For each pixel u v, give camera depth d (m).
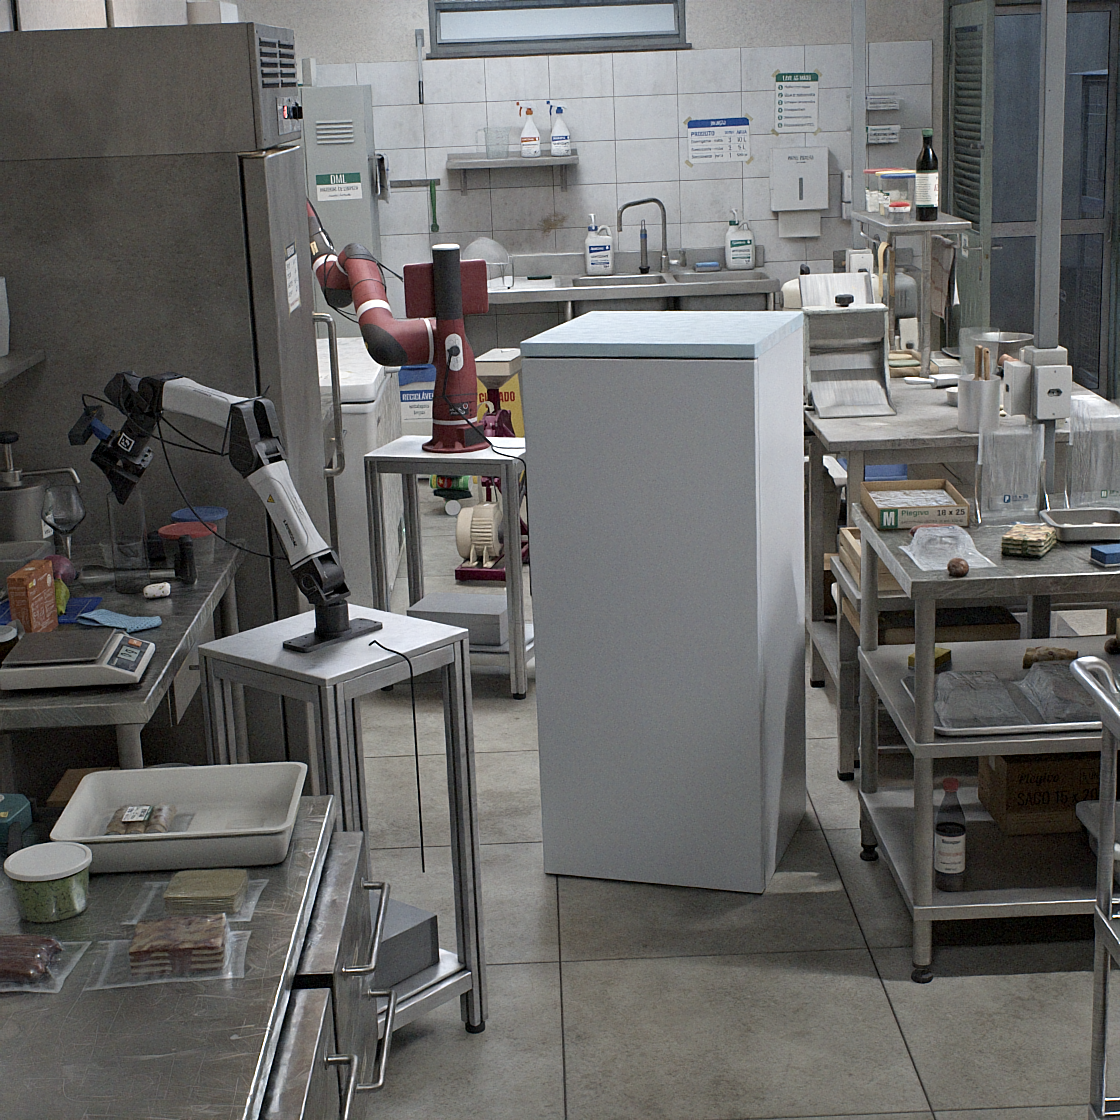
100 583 3.875
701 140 9.019
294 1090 2.334
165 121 4.070
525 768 5.213
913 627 4.617
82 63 4.038
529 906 4.347
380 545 5.798
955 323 9.094
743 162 9.050
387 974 3.649
